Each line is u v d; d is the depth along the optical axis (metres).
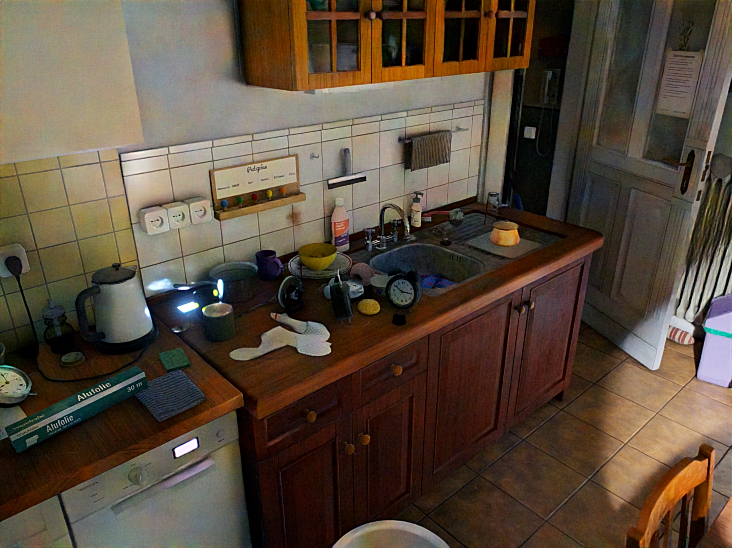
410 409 1.962
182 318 1.821
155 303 1.896
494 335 2.186
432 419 2.072
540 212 4.063
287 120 2.036
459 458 2.305
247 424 1.505
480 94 2.706
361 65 1.806
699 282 3.206
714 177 2.995
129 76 1.335
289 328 1.759
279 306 1.893
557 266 2.268
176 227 1.817
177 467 1.441
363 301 1.848
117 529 1.384
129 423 1.352
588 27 3.253
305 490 1.713
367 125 2.283
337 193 2.289
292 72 1.668
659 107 2.857
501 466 2.480
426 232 2.582
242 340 1.695
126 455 1.283
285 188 2.101
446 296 1.953
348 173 2.247
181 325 1.756
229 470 1.571
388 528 1.671
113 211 1.718
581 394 2.950
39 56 1.204
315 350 1.634
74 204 1.638
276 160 2.036
